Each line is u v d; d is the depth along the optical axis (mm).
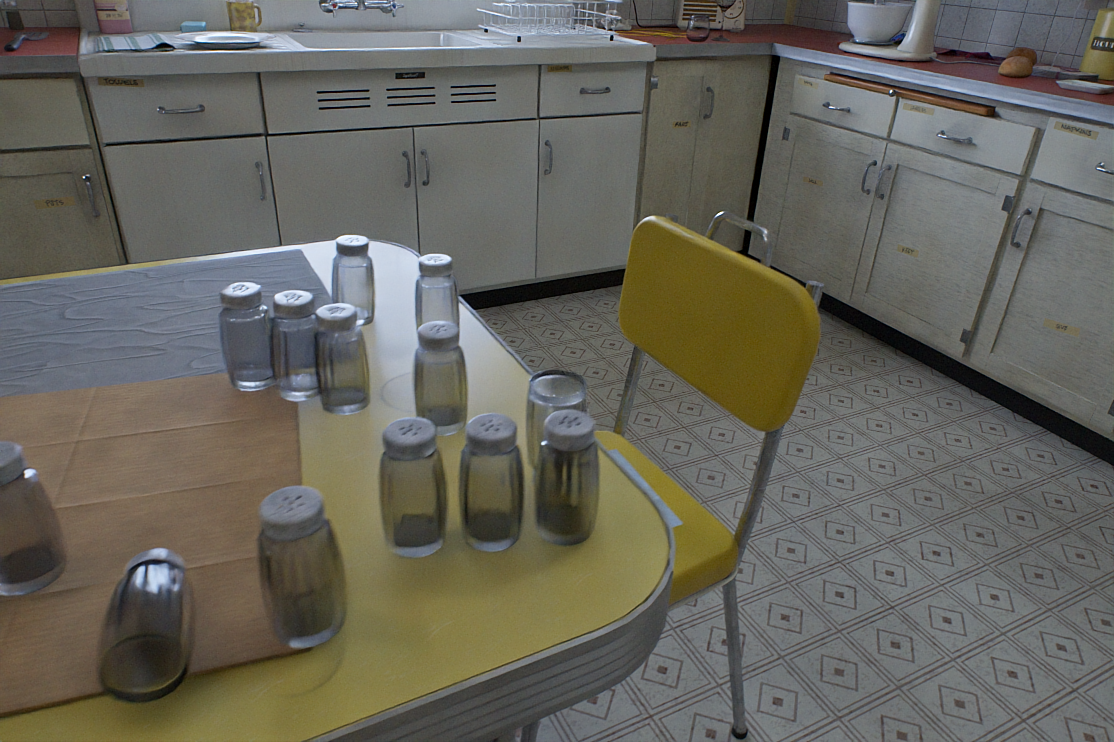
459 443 786
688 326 1149
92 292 1064
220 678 530
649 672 1482
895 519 1915
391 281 1142
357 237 982
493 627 579
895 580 1728
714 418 2289
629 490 731
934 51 2795
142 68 1969
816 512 1926
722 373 1096
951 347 2446
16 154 1956
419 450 597
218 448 753
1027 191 2139
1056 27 2573
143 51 2014
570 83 2563
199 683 526
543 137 2604
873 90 2506
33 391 837
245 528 655
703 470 2060
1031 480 2083
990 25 2766
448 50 2300
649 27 3147
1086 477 2106
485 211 2627
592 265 2932
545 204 2722
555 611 595
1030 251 2172
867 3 2692
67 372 875
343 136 2304
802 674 1493
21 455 558
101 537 639
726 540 1137
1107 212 1969
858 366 2615
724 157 3020
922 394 2467
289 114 2210
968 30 2841
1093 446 2198
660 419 2272
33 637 547
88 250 2133
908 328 2577
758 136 3050
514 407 851
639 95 2702
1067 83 2095
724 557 1111
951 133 2306
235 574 609
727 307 1078
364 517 681
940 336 2474
